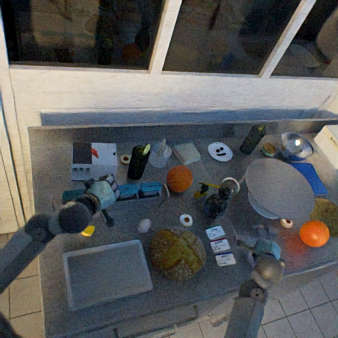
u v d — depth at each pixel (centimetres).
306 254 122.2
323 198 143.9
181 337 176.1
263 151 150.9
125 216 111.4
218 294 113.8
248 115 169.3
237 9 116.6
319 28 247.0
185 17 112.9
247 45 215.2
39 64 111.1
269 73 145.5
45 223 71.2
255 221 125.6
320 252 124.7
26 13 329.6
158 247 100.4
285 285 146.2
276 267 80.3
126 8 395.0
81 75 116.2
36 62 111.4
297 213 117.7
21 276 173.5
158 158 127.8
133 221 111.0
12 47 289.9
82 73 115.6
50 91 117.8
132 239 106.7
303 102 174.7
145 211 114.8
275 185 123.8
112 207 108.7
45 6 114.7
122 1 403.6
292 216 116.1
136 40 181.3
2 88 110.7
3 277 70.4
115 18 372.6
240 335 73.7
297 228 129.1
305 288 216.3
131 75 123.0
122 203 108.5
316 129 172.6
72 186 113.2
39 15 117.4
